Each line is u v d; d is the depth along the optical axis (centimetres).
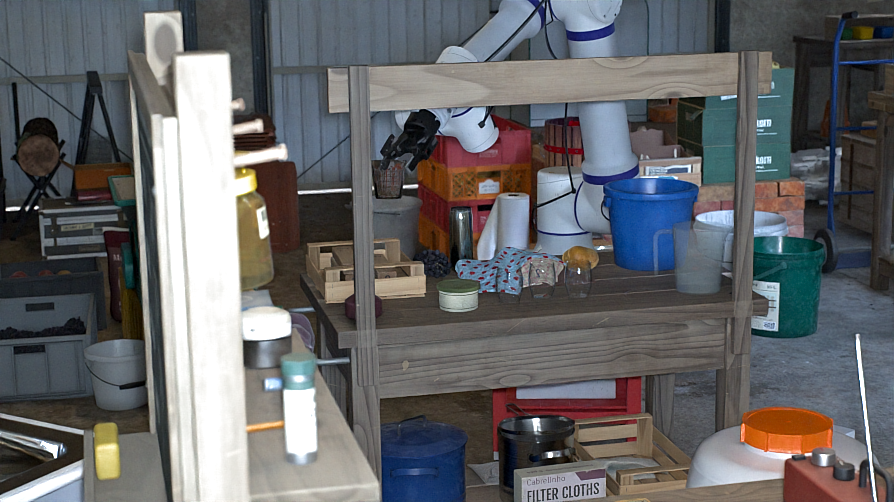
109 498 172.3
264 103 870.0
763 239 597.3
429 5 891.1
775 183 646.6
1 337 537.8
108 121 762.1
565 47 734.8
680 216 357.0
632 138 662.1
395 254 363.9
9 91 844.4
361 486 138.1
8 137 851.4
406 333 314.7
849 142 772.9
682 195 354.3
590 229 429.9
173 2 852.2
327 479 139.5
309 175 895.4
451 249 361.0
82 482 221.0
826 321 597.6
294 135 888.4
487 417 490.0
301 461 143.1
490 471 367.4
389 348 317.6
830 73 897.7
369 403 318.0
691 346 333.6
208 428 129.4
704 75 320.2
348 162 899.2
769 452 298.1
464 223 358.5
